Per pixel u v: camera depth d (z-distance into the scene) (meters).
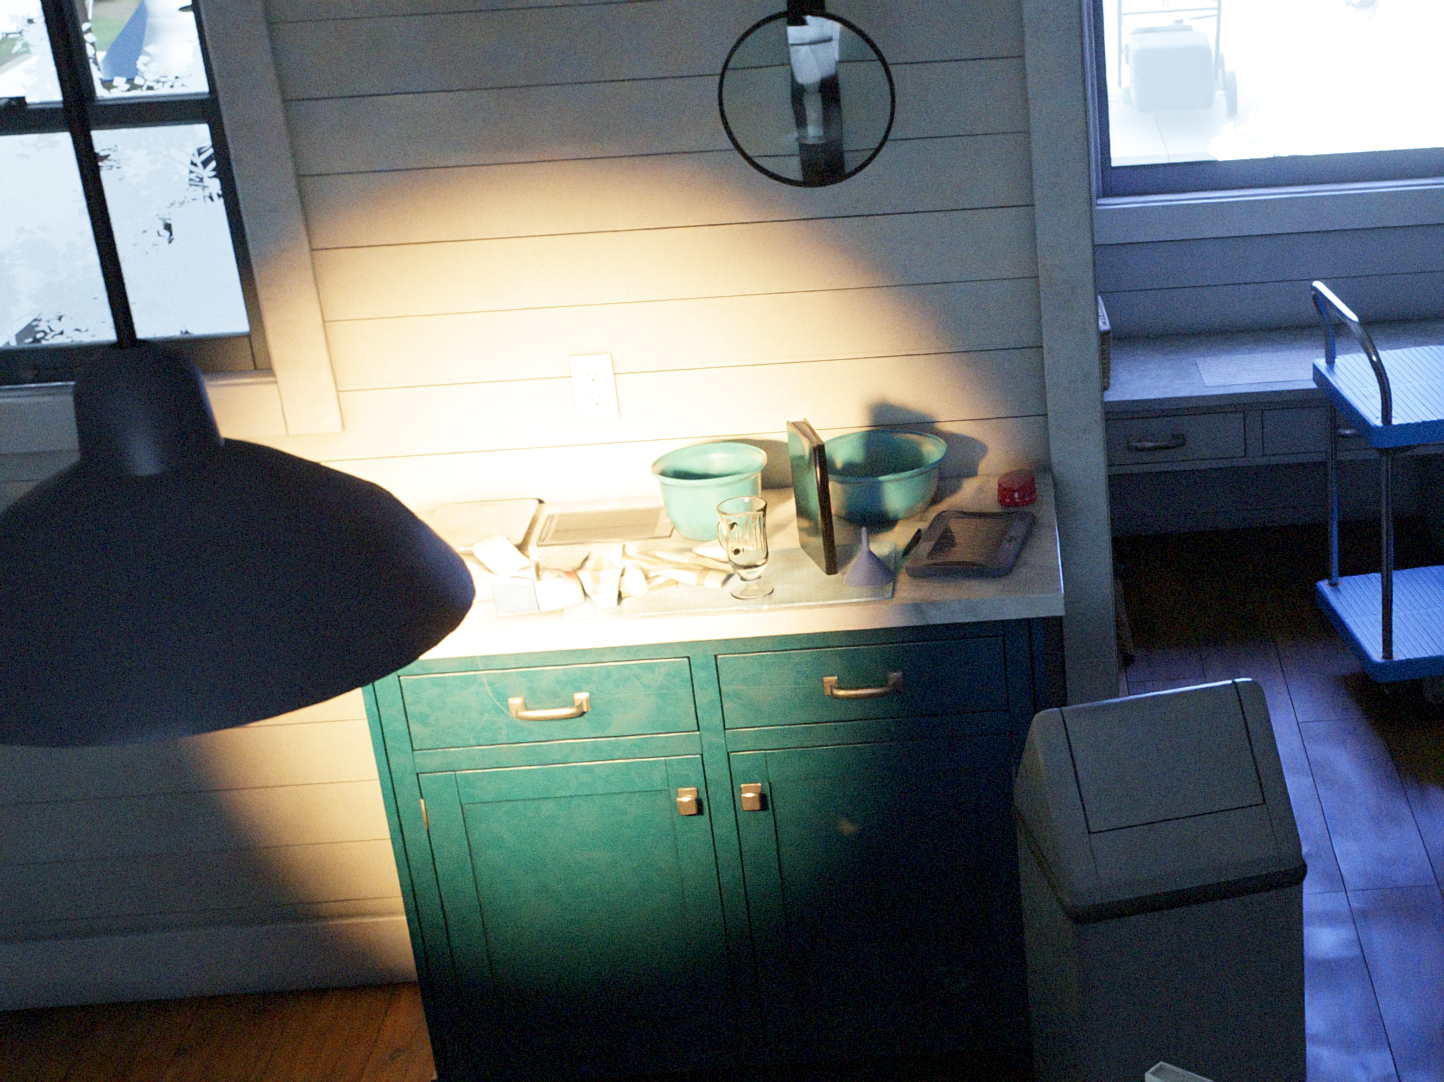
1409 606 5.606
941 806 4.047
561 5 4.000
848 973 4.170
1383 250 6.316
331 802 4.565
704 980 4.151
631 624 3.841
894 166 4.128
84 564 1.593
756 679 3.925
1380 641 5.437
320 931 4.654
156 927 4.654
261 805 4.560
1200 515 6.593
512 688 3.908
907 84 4.073
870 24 4.029
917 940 4.151
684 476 4.210
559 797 4.002
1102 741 3.635
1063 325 4.239
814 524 3.962
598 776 3.981
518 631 3.836
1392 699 5.622
